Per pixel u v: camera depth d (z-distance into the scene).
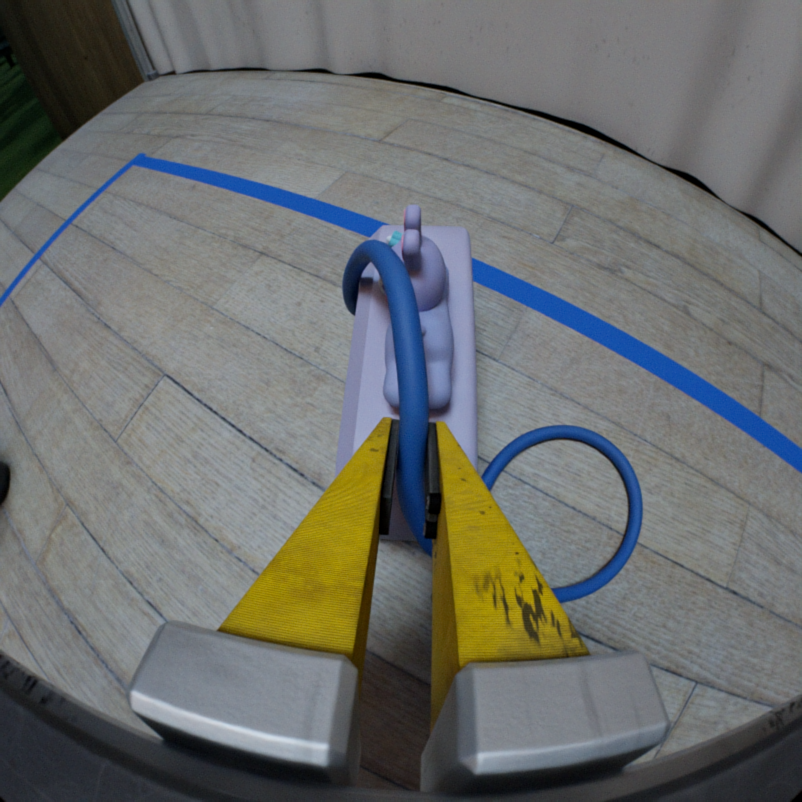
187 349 0.237
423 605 0.170
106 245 0.296
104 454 0.209
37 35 0.683
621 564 0.161
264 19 0.365
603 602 0.162
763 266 0.249
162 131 0.393
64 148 0.450
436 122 0.336
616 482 0.187
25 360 0.248
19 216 0.368
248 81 0.435
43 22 0.610
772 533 0.162
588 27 0.238
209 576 0.178
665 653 0.146
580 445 0.197
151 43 0.471
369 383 0.131
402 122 0.339
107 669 0.152
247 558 0.182
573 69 0.286
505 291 0.241
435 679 0.051
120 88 0.862
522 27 0.267
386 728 0.144
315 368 0.225
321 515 0.061
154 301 0.258
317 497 0.194
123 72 0.784
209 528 0.189
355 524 0.059
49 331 0.258
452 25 0.302
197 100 0.427
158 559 0.182
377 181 0.295
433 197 0.283
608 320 0.229
